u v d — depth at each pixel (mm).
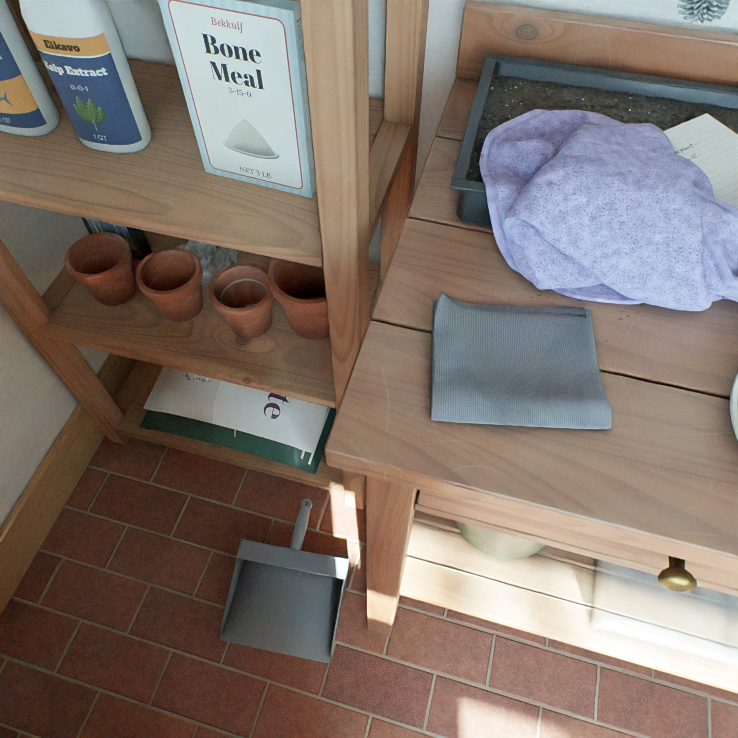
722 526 459
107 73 707
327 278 724
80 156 799
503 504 484
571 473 484
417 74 777
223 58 632
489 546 1103
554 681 1168
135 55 947
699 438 500
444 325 545
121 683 1169
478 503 496
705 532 457
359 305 754
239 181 770
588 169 543
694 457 491
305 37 484
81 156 799
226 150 736
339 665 1185
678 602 1104
